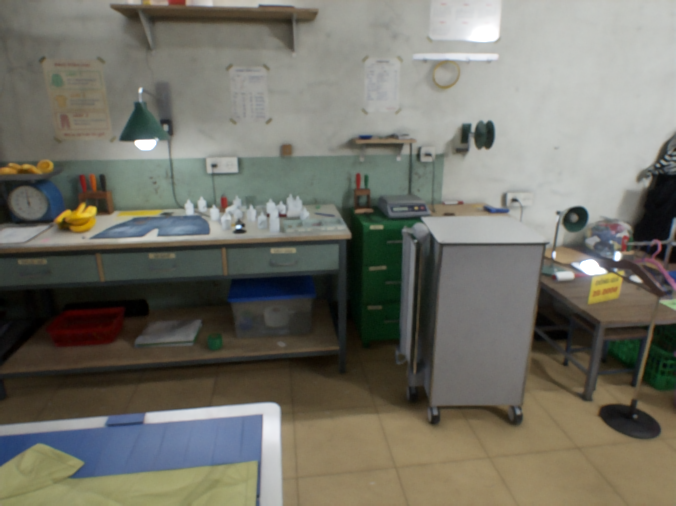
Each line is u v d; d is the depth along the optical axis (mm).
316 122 2711
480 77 2758
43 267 2115
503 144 2905
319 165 2791
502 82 2785
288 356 2434
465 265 1889
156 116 2584
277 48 2560
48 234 2241
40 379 2462
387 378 2461
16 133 2516
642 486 1770
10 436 966
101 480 853
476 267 1892
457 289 1922
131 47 2463
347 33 2585
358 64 2643
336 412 2195
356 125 2747
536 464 1879
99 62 2464
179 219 2497
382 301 2649
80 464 889
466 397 2087
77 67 2457
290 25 2533
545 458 1910
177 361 2357
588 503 1697
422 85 2727
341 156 2792
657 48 2848
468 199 2987
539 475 1824
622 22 2771
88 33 2416
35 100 2479
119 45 2452
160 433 976
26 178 2329
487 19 2661
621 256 2627
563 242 3179
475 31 2673
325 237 2224
